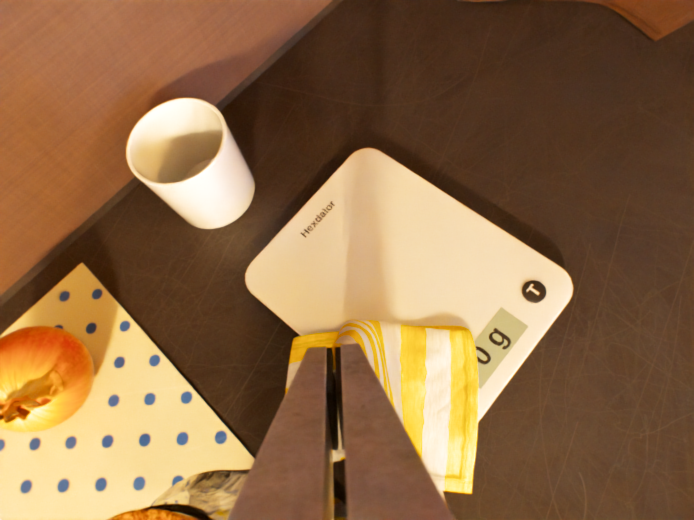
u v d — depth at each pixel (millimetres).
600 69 478
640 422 366
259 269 432
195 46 459
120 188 499
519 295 393
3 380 360
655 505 347
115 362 436
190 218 453
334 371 173
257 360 422
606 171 440
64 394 376
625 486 353
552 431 372
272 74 532
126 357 437
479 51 505
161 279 462
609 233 419
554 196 438
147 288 461
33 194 434
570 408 376
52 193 446
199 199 419
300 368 172
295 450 129
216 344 432
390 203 437
